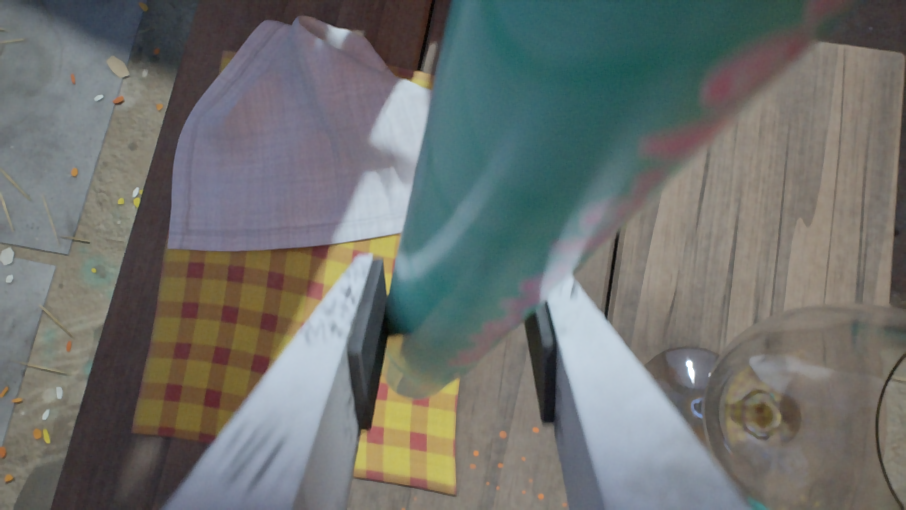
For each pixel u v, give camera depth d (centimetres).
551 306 9.8
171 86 126.8
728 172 39.1
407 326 10.1
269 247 39.5
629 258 38.4
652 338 37.4
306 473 6.8
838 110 39.4
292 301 39.0
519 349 37.7
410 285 8.6
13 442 114.8
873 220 38.0
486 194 5.2
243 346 38.7
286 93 40.0
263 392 8.1
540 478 36.3
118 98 126.4
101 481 37.7
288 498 6.3
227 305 39.2
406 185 39.7
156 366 38.7
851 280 37.4
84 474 37.8
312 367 8.5
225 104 41.6
